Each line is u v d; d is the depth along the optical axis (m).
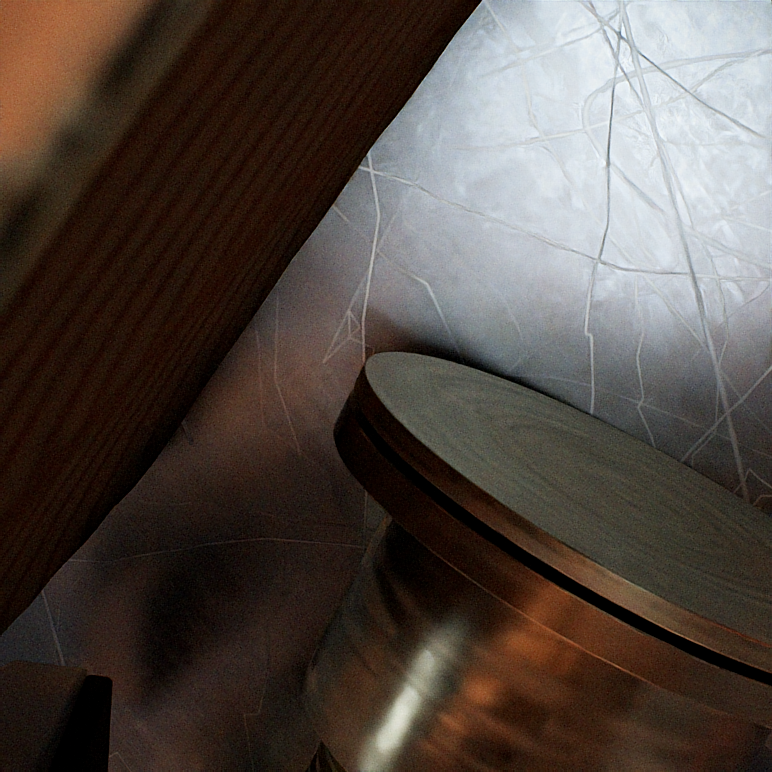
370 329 0.116
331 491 0.119
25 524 0.059
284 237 0.091
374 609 0.093
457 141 0.113
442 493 0.085
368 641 0.092
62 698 0.106
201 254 0.054
